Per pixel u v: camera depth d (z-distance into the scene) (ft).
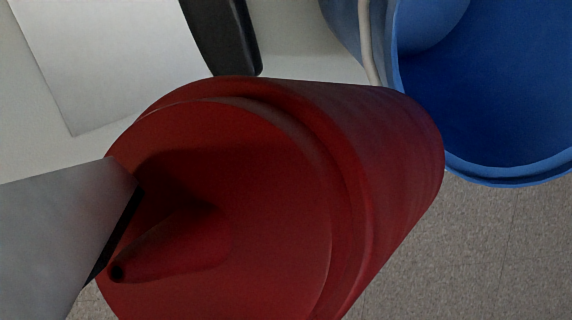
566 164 1.555
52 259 0.332
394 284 5.344
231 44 1.686
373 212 0.512
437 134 0.978
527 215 5.542
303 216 0.468
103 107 1.716
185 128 0.482
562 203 5.618
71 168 0.414
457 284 5.536
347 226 0.497
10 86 1.648
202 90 0.529
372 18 1.439
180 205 0.483
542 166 1.548
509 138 1.618
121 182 0.454
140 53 1.688
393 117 0.738
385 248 0.577
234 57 1.700
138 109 1.735
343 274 0.513
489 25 1.872
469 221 5.382
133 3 1.645
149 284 0.493
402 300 5.415
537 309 5.890
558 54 1.706
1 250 0.307
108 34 1.658
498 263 5.601
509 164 1.536
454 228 5.358
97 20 1.641
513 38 1.808
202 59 1.724
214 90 0.527
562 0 1.716
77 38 1.646
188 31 1.694
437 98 1.755
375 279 5.275
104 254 0.382
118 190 0.442
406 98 0.964
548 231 5.662
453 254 5.432
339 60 1.887
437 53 1.917
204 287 0.484
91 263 0.356
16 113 1.671
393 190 0.592
